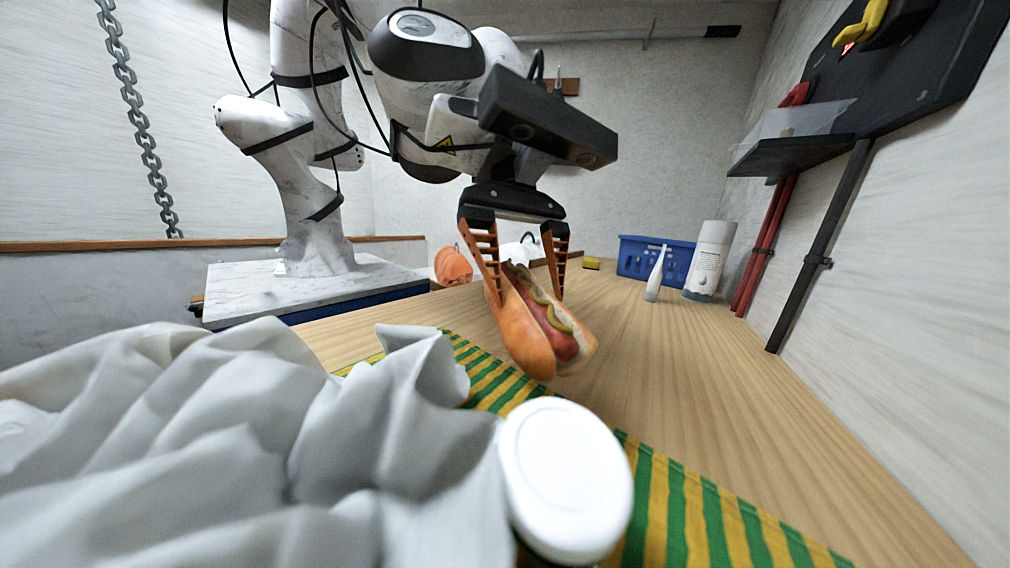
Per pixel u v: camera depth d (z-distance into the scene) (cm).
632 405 18.1
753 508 11.4
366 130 117.9
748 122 75.9
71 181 59.6
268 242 73.4
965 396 11.7
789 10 59.8
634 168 96.8
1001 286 11.5
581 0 82.7
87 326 50.3
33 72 52.6
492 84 12.0
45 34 52.6
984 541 9.8
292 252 48.0
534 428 9.0
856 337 19.0
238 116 35.8
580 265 81.4
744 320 40.6
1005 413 10.3
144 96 65.5
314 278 49.8
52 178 57.4
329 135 46.8
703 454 14.3
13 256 42.2
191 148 74.9
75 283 48.1
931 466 12.3
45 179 56.7
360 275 55.4
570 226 109.1
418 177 29.2
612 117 93.6
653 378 21.8
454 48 17.8
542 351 12.7
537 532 5.9
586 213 106.0
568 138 15.1
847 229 23.0
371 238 101.1
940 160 15.8
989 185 12.9
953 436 11.8
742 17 76.5
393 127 22.0
